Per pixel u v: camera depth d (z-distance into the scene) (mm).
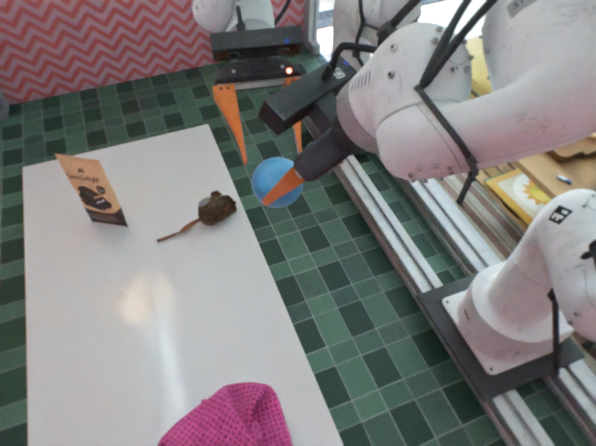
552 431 636
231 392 645
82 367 690
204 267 803
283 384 674
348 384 675
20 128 1039
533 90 293
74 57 1065
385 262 812
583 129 302
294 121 442
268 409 642
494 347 627
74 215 877
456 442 626
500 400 623
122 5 1019
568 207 475
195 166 963
